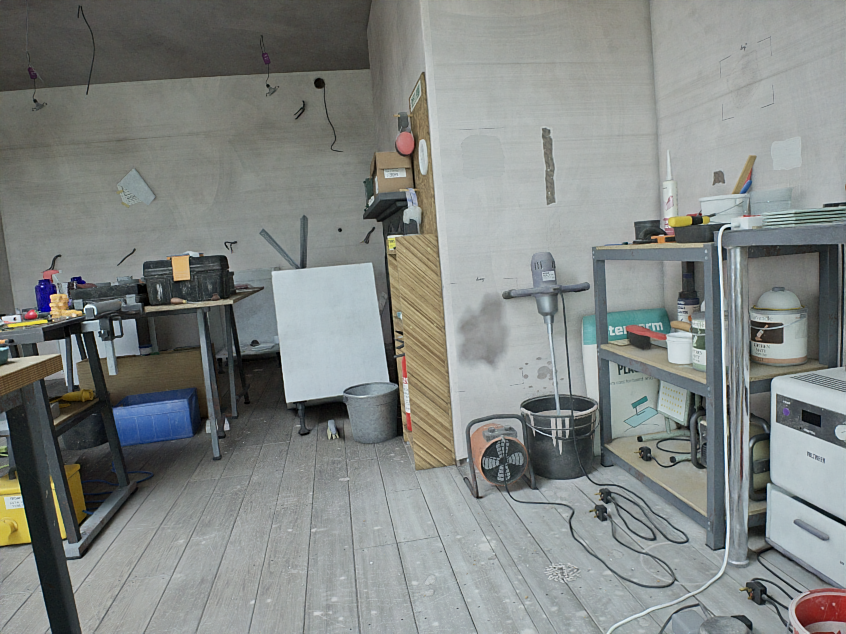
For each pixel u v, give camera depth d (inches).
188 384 134.79
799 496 55.29
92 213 198.76
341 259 215.00
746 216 55.40
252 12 151.19
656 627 51.31
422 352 92.57
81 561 71.45
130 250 202.25
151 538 76.94
